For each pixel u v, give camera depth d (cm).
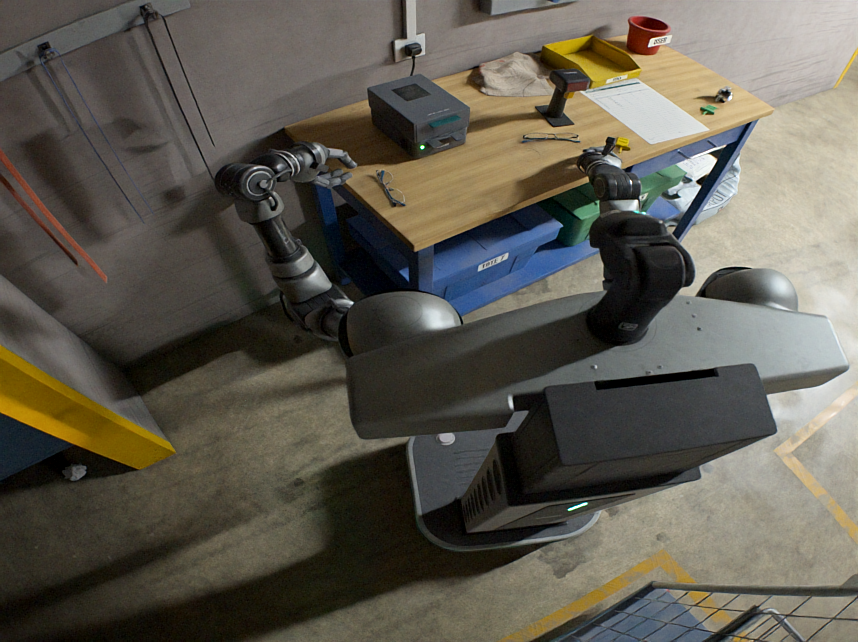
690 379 61.1
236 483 187.8
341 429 197.8
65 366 142.4
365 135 141.7
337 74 136.5
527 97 150.0
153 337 199.2
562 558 174.9
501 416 63.2
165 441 189.7
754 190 253.5
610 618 147.4
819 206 250.1
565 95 133.9
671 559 173.0
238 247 181.3
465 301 200.6
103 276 147.8
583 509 103.6
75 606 161.9
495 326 67.3
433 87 130.6
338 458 192.7
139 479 187.4
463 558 175.6
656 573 170.8
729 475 187.2
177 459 191.5
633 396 56.8
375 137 141.3
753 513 179.7
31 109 98.5
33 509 179.6
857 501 178.9
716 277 80.3
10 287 135.6
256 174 93.2
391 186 132.7
